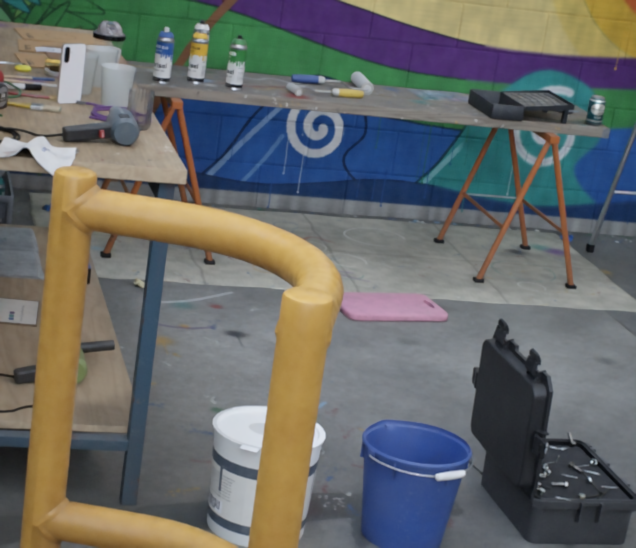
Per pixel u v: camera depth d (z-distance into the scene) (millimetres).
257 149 7052
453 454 4170
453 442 4173
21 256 5291
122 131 3957
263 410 4135
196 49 6092
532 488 4160
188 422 4686
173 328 5450
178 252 6306
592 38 7233
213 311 5680
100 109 4336
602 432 5075
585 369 5640
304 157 7111
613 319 6262
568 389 5416
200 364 5156
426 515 4025
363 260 6561
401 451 4225
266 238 2871
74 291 3016
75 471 4260
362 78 6471
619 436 5063
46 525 3150
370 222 7156
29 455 3131
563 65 7243
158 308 3961
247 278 6104
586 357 5769
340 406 4975
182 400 4842
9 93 4379
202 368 5124
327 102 6155
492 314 6105
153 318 3966
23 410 4094
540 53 7205
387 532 4051
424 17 7031
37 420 3095
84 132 3943
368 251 6701
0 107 4182
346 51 7002
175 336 5376
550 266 6874
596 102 6432
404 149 7202
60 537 3158
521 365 4225
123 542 3139
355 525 4183
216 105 6950
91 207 2958
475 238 7147
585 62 7265
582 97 7312
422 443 4220
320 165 7139
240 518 3958
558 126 6394
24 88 4460
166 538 3125
